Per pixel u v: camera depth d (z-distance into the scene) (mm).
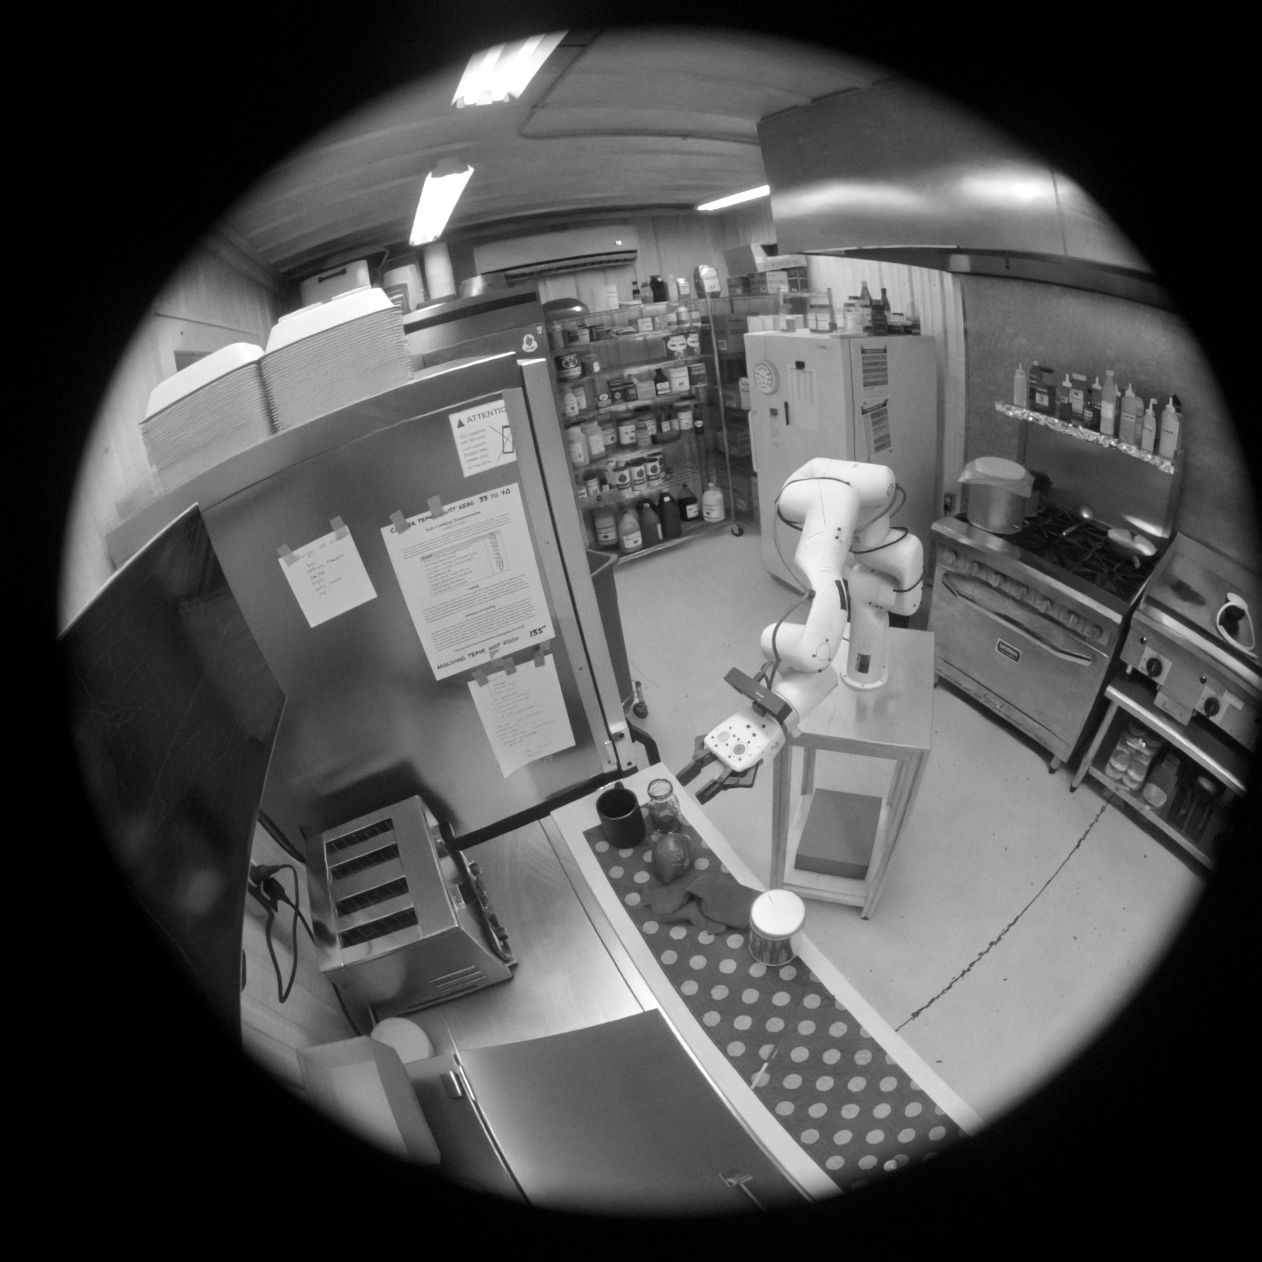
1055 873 1507
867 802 1758
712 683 2823
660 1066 595
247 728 366
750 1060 609
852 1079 543
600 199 2694
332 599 729
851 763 2229
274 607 685
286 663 729
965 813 1872
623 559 4172
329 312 579
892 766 2168
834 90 1032
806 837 1686
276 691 449
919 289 2399
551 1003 741
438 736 929
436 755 943
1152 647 1290
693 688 2810
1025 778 1926
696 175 2331
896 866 1755
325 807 865
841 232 1447
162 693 249
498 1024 702
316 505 662
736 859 954
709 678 2860
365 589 751
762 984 727
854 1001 665
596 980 779
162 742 234
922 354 2414
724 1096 567
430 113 907
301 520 659
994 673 2042
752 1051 623
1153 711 1314
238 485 581
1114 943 1140
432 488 744
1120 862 1409
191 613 315
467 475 762
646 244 3353
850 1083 538
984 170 854
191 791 250
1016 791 1885
